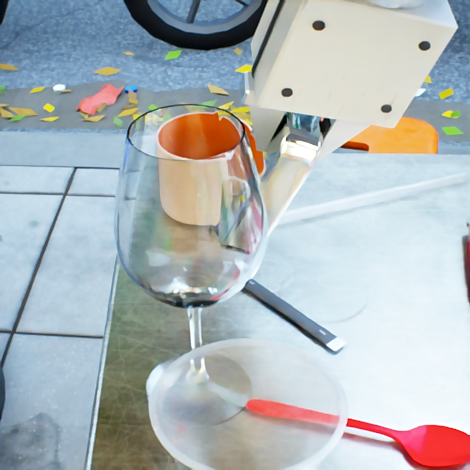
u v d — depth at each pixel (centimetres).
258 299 63.0
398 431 52.0
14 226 154.9
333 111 43.9
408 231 69.5
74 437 116.4
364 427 52.1
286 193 48.6
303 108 43.6
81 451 114.4
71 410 120.3
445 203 72.6
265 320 61.3
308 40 39.5
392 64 41.0
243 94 45.5
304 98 42.9
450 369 57.3
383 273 65.3
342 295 63.4
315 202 72.7
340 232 69.4
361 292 63.6
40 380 124.9
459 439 51.5
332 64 40.9
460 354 58.4
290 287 64.1
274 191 48.5
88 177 167.7
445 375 56.8
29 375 125.7
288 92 42.3
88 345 130.8
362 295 63.3
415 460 50.5
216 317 61.5
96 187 164.9
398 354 58.5
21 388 123.5
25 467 112.0
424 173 76.3
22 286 141.8
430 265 66.1
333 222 70.5
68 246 150.2
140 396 55.5
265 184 48.2
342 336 59.9
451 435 51.9
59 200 161.3
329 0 37.5
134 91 217.0
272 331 60.4
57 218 157.5
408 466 50.8
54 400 121.8
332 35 39.3
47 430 117.3
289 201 49.1
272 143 48.5
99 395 55.6
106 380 56.6
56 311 136.9
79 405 121.1
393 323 60.9
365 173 76.2
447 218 70.9
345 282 64.5
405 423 53.6
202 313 61.8
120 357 58.3
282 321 61.2
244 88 45.5
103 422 53.7
